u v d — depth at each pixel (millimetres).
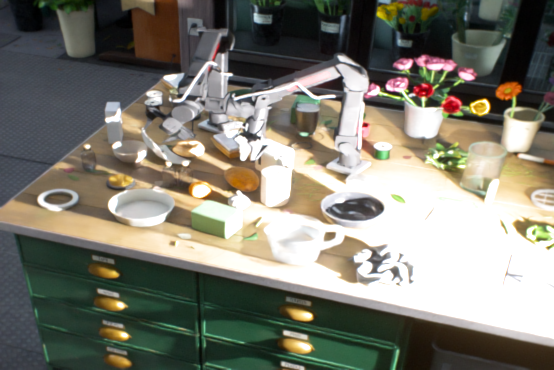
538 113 2708
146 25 4962
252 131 2473
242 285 2259
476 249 2287
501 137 2832
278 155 2510
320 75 2381
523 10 4081
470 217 2415
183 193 2503
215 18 4707
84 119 4573
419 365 3018
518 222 2401
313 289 2146
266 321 2324
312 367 2403
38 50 5374
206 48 2518
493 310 2072
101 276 2382
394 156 2711
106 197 2478
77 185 2532
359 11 4355
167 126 2466
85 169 2612
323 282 2155
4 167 4139
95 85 4938
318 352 2349
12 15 5890
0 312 3225
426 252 2272
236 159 2679
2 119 4558
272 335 2362
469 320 2046
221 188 2530
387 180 2585
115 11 5989
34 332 3132
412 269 2165
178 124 2486
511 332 2029
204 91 2468
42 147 4305
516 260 2249
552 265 2233
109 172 2594
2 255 3531
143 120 2895
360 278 2154
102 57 5214
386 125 2894
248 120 2477
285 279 2163
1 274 3423
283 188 2398
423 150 2748
